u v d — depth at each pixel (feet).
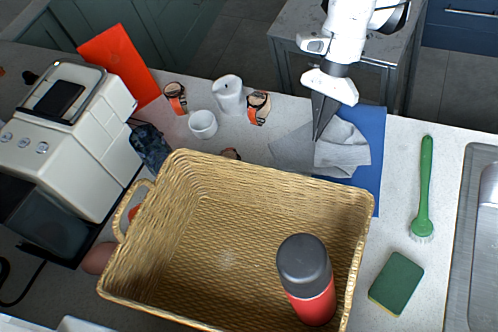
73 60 2.737
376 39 4.047
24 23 4.386
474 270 3.207
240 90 3.313
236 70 7.773
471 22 6.926
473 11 6.752
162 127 3.428
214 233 2.879
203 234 2.880
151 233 2.550
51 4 4.717
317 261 1.859
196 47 8.056
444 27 7.121
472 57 7.593
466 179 2.996
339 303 2.583
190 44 7.838
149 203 2.496
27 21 4.413
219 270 2.739
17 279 2.817
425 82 7.345
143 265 2.530
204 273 2.735
